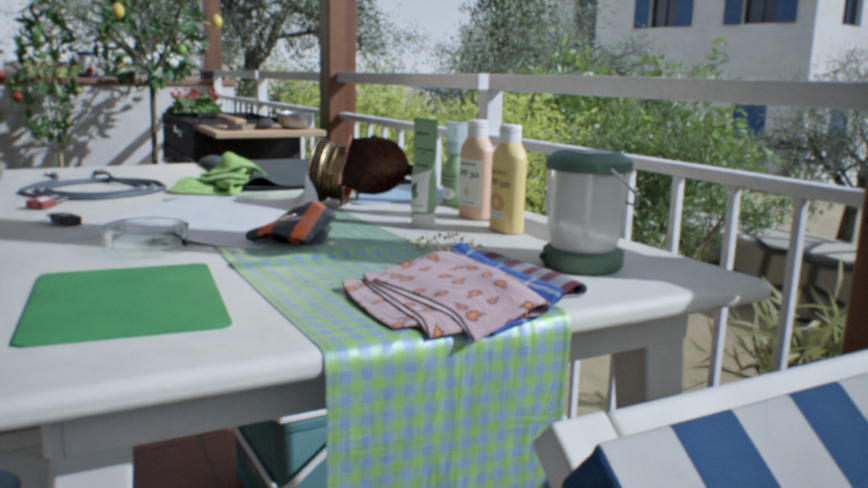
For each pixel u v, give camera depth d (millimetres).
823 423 410
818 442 400
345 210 1276
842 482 387
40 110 3920
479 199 1199
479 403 708
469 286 744
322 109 2568
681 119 2765
